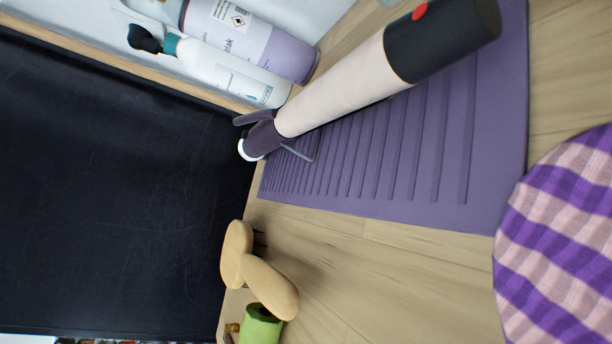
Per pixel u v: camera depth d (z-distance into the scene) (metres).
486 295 0.066
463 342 0.067
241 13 0.221
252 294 0.247
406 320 0.087
